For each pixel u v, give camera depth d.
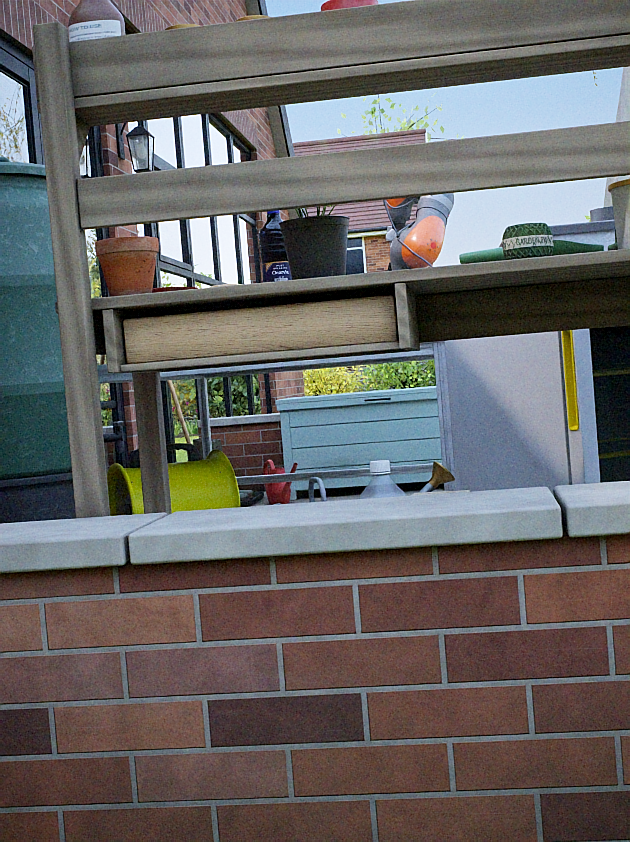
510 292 2.292
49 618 1.751
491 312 2.298
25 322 3.396
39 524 1.934
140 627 1.735
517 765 1.674
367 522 1.661
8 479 3.419
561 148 1.881
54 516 3.469
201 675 1.726
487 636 1.672
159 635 1.731
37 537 1.751
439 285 2.105
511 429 2.644
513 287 2.291
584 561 1.651
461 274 1.944
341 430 6.782
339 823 1.710
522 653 1.667
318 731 1.708
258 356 2.005
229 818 1.730
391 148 1.914
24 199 3.434
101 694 1.746
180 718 1.733
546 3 1.907
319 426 6.797
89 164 5.967
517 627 1.666
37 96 2.019
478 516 1.641
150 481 2.392
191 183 1.958
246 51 1.971
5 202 3.399
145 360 2.055
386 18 1.940
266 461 6.790
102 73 2.003
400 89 2.062
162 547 1.700
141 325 2.053
